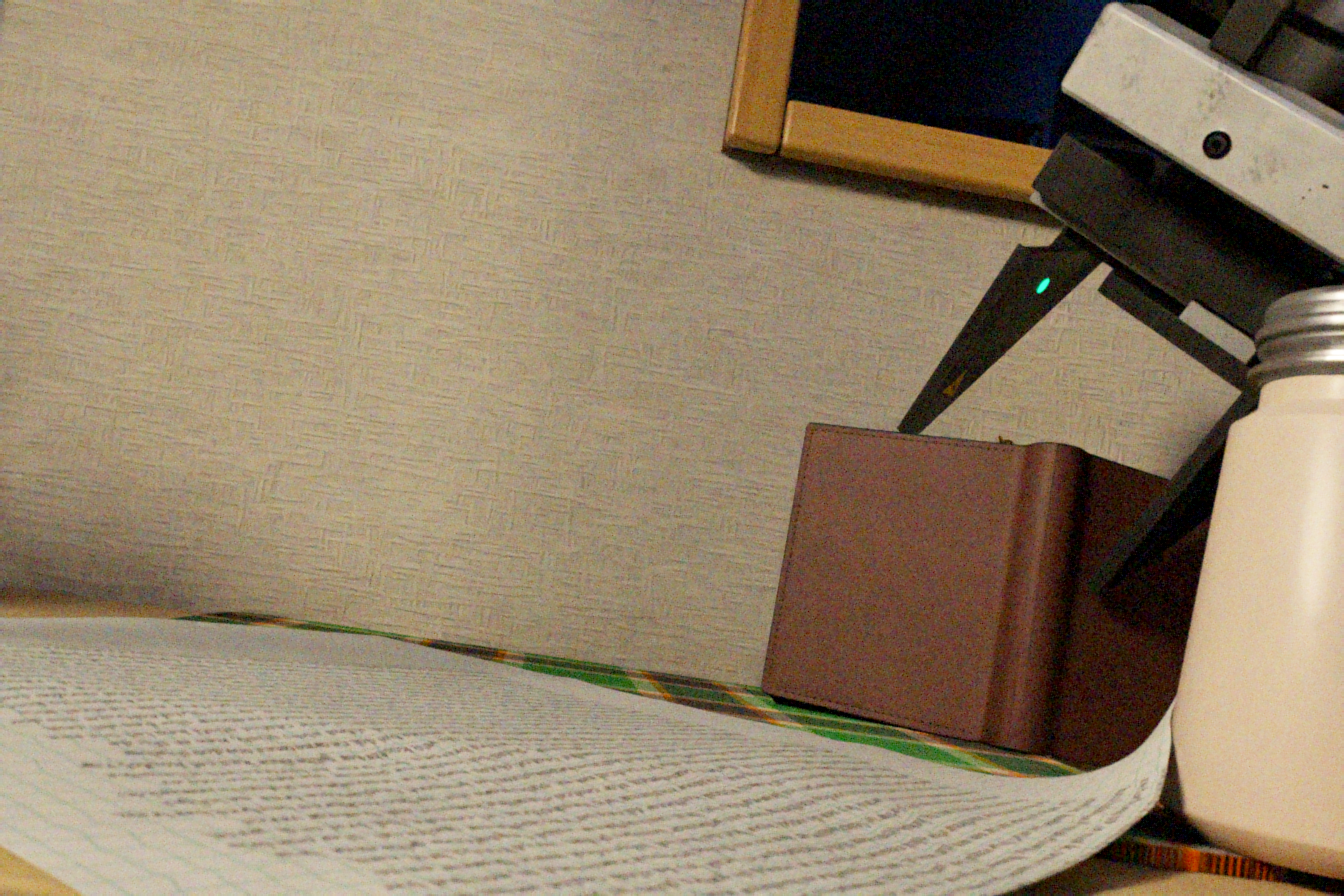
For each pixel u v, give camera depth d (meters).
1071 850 0.192
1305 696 0.214
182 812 0.146
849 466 0.407
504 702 0.282
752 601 0.496
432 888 0.129
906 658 0.386
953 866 0.183
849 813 0.207
